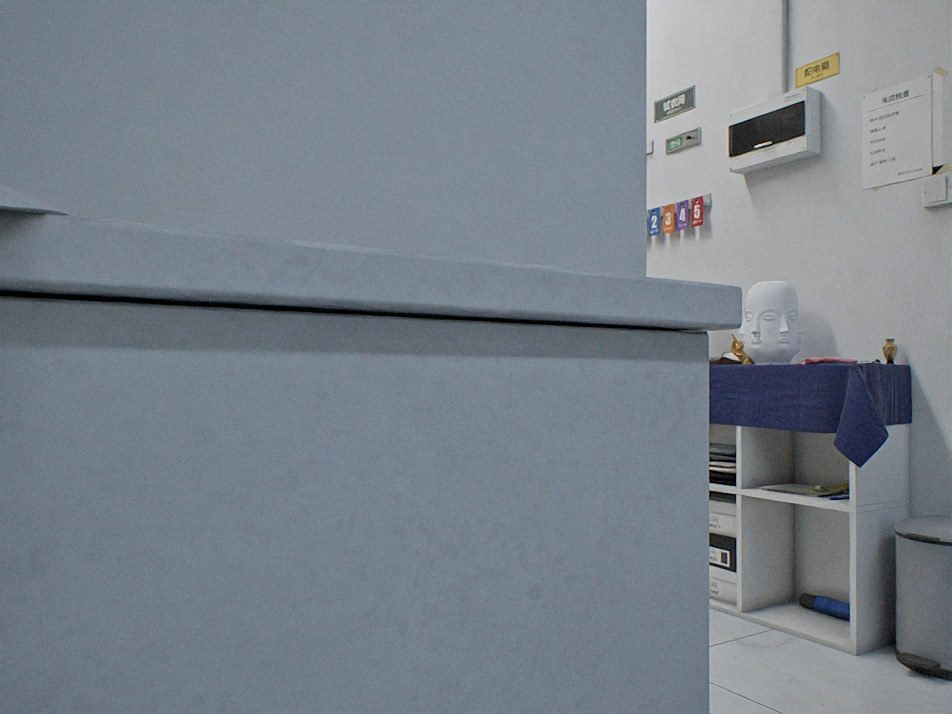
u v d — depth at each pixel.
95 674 0.235
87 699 0.234
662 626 0.367
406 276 0.281
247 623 0.260
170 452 0.248
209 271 0.243
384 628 0.288
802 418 2.218
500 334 0.318
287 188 0.688
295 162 0.692
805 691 1.842
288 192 0.688
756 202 2.704
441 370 0.302
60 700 0.230
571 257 0.864
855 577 2.084
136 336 0.242
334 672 0.277
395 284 0.279
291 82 0.691
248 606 0.261
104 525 0.237
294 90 0.692
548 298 0.316
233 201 0.662
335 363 0.278
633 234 0.916
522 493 0.323
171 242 0.237
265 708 0.263
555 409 0.333
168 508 0.247
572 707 0.336
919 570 1.968
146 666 0.243
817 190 2.502
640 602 0.359
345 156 0.718
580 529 0.340
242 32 0.667
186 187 0.641
